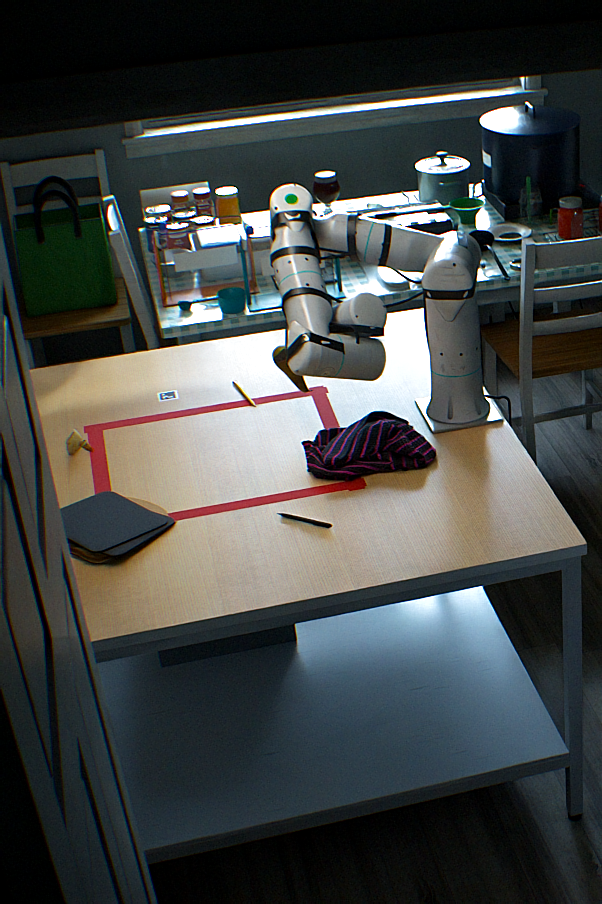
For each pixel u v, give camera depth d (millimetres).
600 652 4046
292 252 3214
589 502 4739
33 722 1024
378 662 3635
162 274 4505
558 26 1684
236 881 3282
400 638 3722
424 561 2987
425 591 2975
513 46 1673
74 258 4893
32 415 1579
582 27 1694
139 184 5245
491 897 3251
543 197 4855
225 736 3383
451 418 3488
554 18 1690
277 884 3276
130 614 2820
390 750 3347
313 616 2908
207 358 3826
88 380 3717
